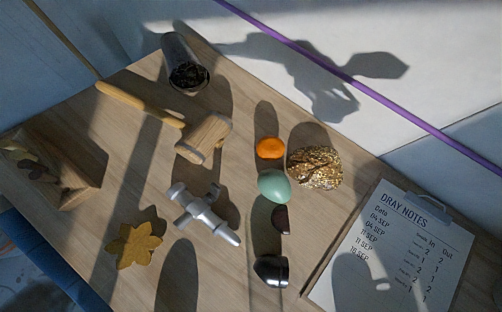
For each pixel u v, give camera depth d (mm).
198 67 443
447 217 417
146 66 506
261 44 431
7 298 978
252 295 344
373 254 383
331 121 477
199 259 357
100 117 442
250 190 412
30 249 385
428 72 278
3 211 413
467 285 382
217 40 515
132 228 354
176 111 465
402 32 262
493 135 286
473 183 365
